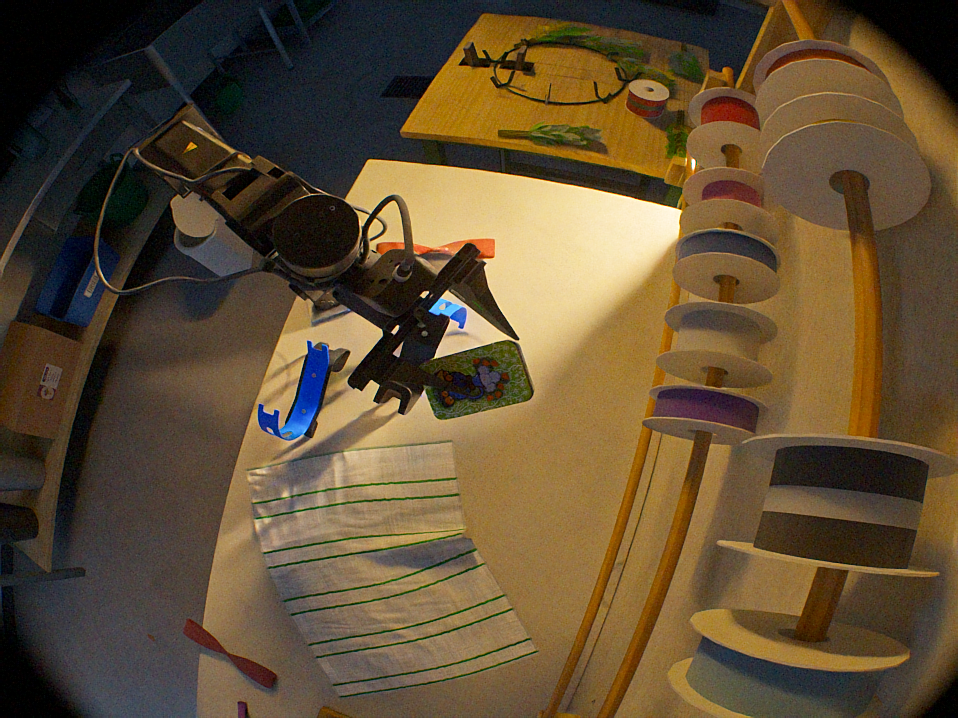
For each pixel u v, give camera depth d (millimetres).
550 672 639
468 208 811
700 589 362
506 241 793
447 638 657
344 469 721
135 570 1555
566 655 645
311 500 712
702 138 372
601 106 886
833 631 132
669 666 347
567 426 722
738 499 357
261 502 714
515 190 816
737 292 358
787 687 97
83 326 1520
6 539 1147
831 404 256
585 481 704
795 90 170
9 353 1276
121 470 1652
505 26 976
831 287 280
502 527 694
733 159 362
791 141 156
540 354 748
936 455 100
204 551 1569
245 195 345
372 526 700
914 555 142
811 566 222
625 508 477
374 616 669
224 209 345
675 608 397
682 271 353
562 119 879
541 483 706
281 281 1791
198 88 2070
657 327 750
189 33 1262
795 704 93
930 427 158
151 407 1705
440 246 784
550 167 1853
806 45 151
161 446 1667
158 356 1753
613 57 910
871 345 139
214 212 1492
